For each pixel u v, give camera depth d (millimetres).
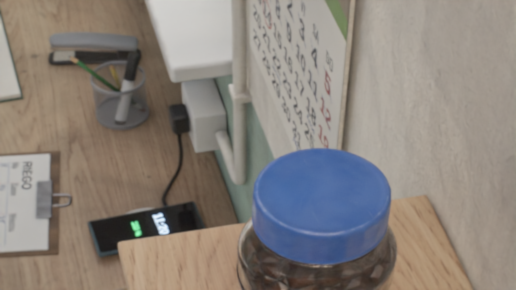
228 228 754
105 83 1818
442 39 694
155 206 1732
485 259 697
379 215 553
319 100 996
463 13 650
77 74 1948
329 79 945
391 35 793
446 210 753
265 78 1219
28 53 1989
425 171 781
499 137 635
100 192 1752
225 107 1620
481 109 654
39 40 2014
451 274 726
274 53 1145
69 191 1754
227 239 747
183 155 1810
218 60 1440
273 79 1177
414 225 756
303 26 997
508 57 599
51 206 1721
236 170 1514
